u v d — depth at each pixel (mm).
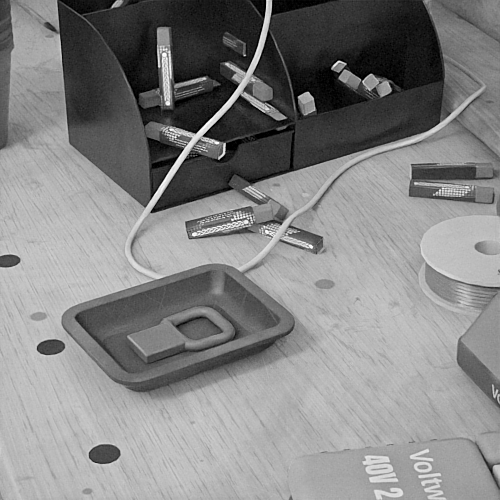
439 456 672
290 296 961
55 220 1059
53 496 779
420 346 907
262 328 912
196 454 811
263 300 916
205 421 839
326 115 1119
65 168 1135
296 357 897
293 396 860
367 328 926
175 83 1150
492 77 1292
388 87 1146
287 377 878
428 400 855
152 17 1109
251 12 1114
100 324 915
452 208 1071
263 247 1021
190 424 836
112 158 1097
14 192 1099
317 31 1141
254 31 1119
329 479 658
